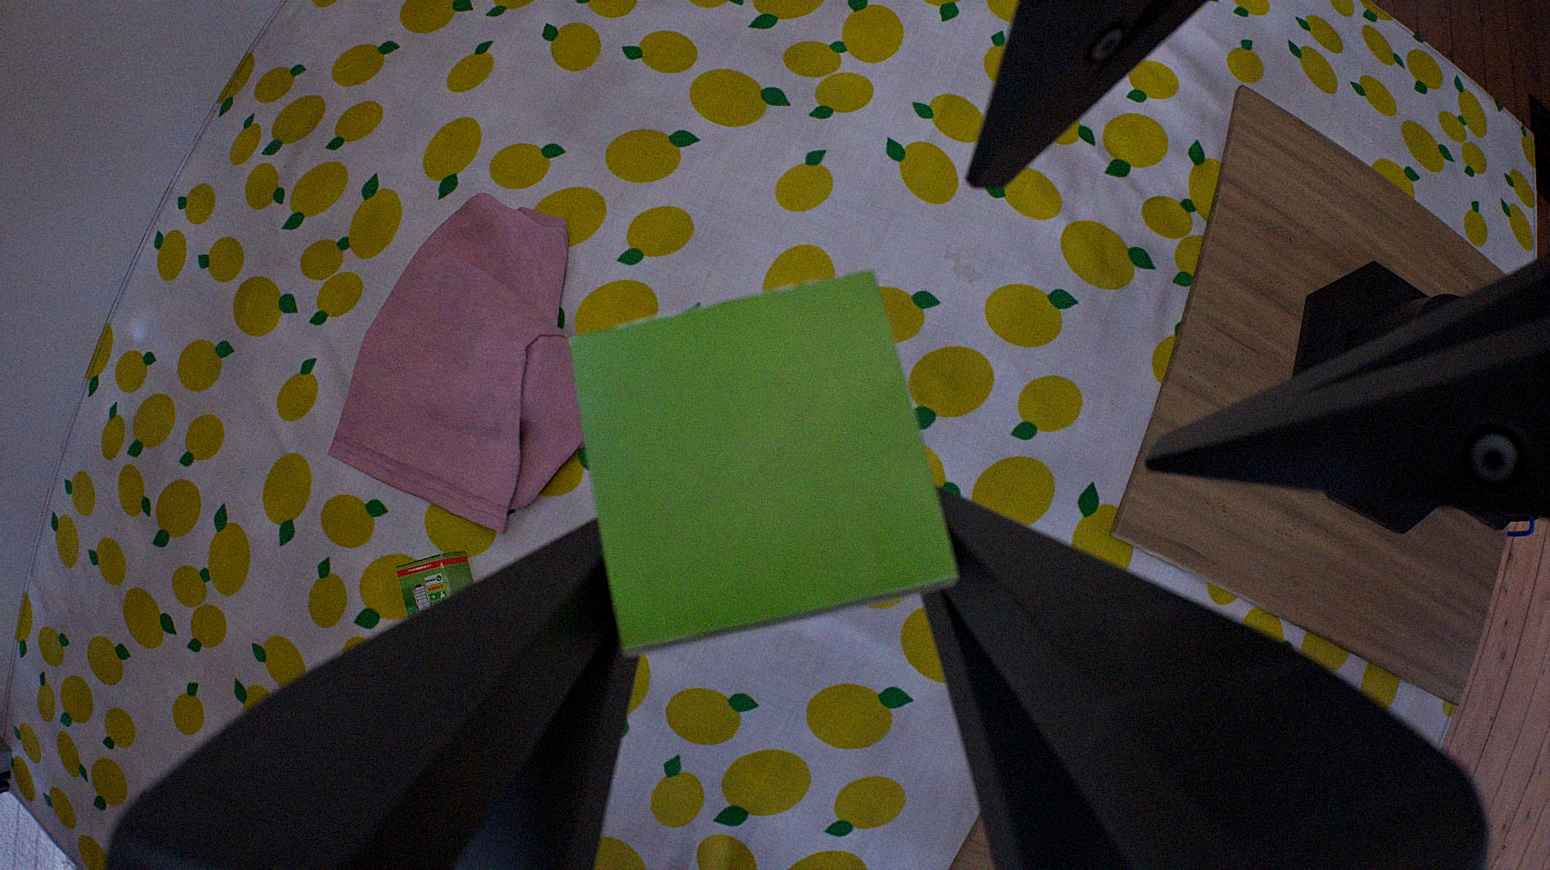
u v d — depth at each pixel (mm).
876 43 494
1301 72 474
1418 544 413
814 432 76
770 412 77
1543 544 1070
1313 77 473
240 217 511
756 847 433
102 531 488
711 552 74
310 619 468
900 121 485
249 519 479
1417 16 1235
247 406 490
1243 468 62
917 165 480
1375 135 464
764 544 74
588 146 496
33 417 459
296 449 483
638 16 508
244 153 519
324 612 468
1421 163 459
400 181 503
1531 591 1060
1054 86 64
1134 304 460
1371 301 428
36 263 413
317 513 476
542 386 427
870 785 434
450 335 460
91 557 486
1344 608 413
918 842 428
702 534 75
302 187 510
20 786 466
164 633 474
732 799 438
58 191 409
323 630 466
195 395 495
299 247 503
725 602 73
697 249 482
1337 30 478
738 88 495
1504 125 458
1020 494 451
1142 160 472
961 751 434
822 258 476
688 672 450
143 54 429
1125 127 476
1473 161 456
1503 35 1217
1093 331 460
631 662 88
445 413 452
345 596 468
